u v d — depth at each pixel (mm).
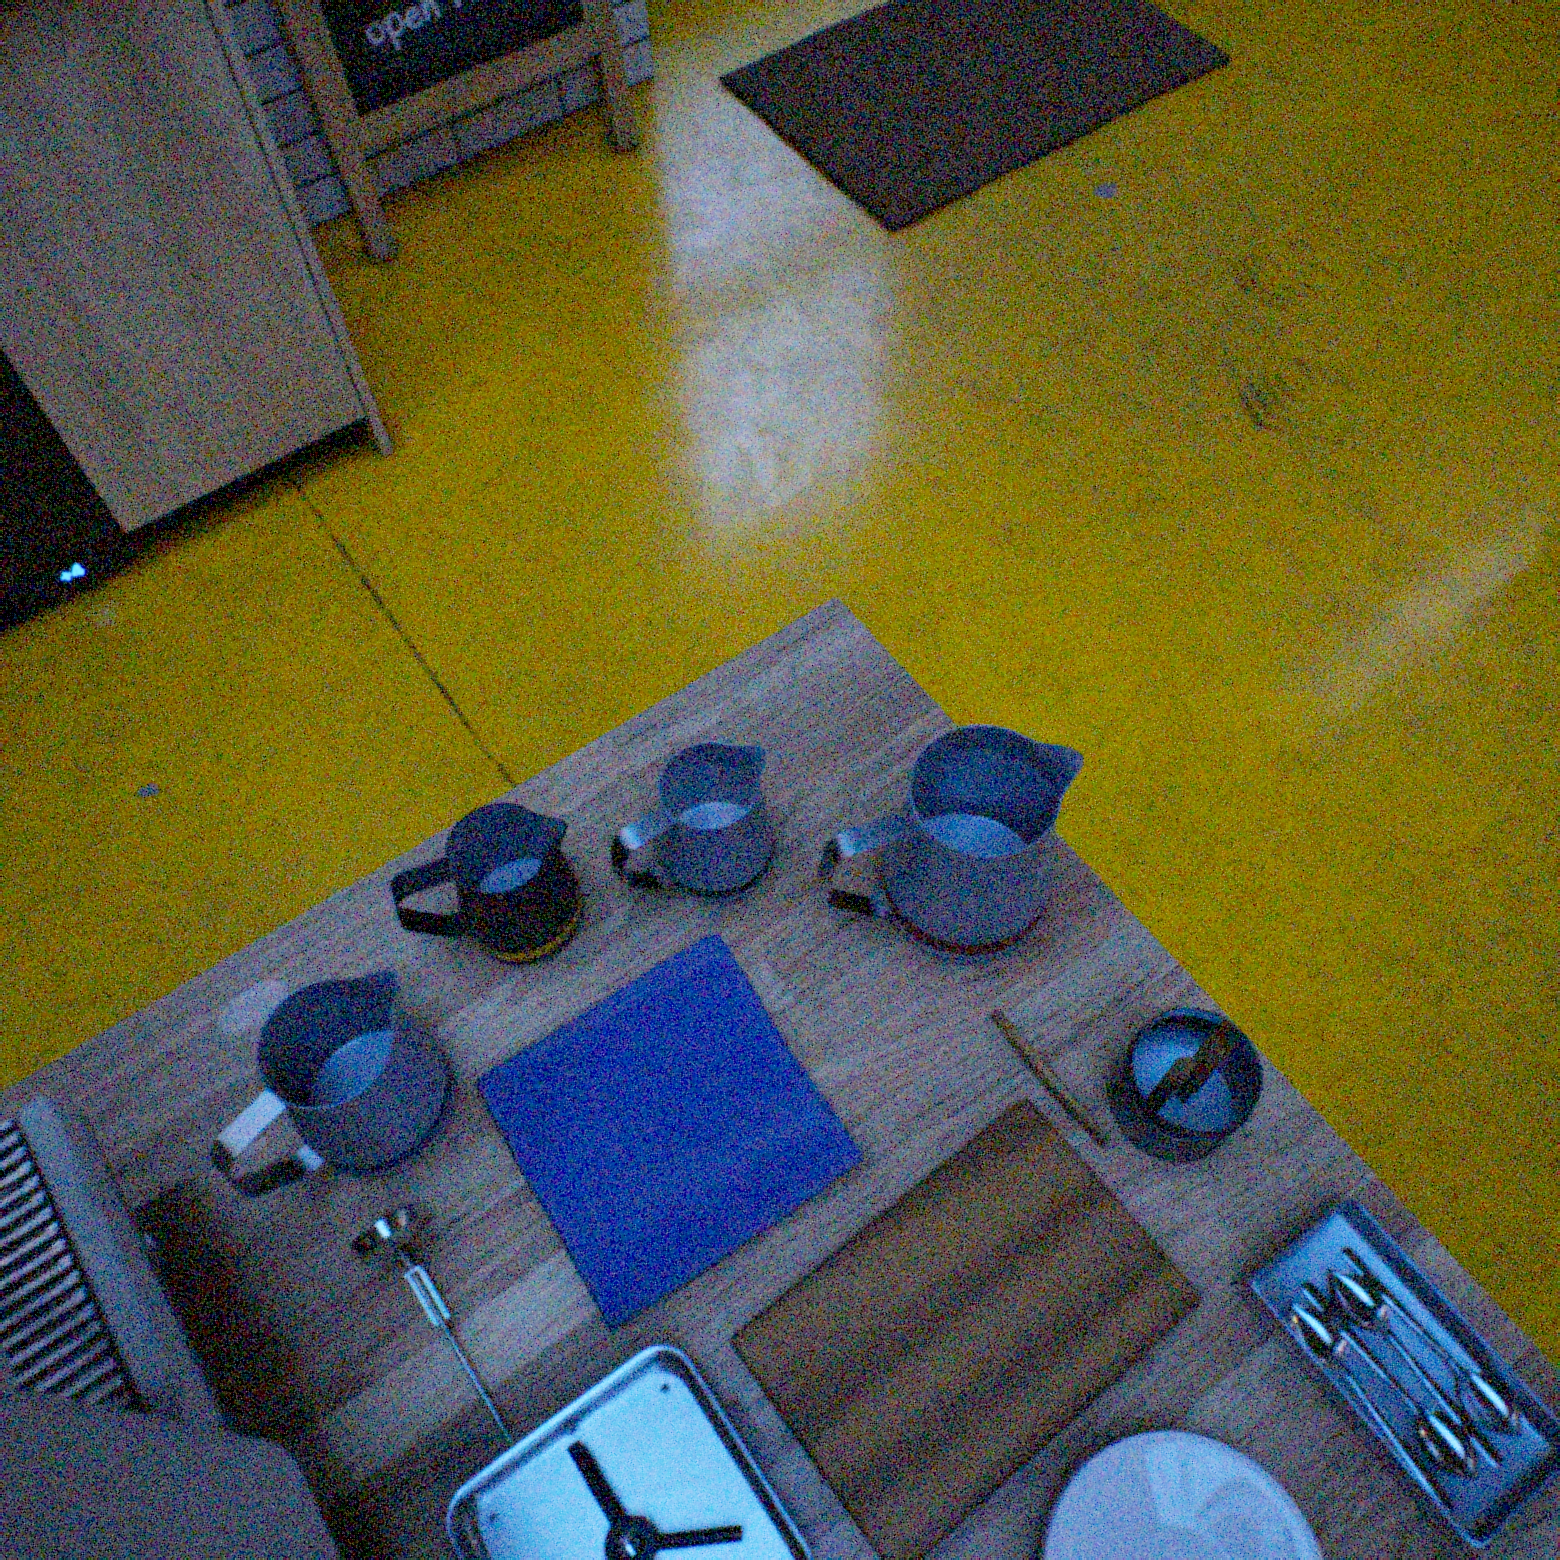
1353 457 2316
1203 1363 768
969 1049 862
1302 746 2034
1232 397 2391
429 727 2085
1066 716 2070
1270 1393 760
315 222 2665
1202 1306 783
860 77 2853
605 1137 833
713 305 2537
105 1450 478
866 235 2624
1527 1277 1655
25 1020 1863
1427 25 2920
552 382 2446
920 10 2967
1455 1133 1743
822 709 992
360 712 2102
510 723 2086
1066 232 2616
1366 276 2537
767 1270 798
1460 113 2769
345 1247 810
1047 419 2375
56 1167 716
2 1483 401
